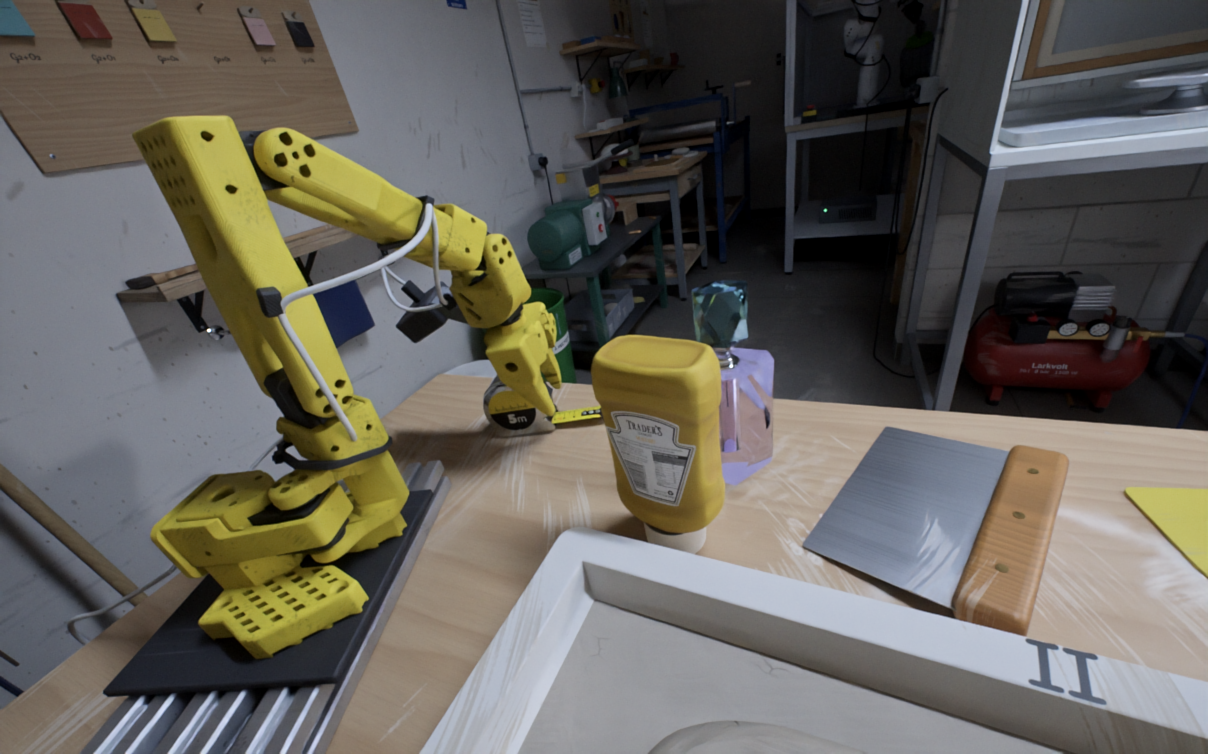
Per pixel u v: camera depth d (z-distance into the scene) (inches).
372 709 10.08
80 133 35.77
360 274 8.51
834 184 159.71
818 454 14.57
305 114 50.81
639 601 10.04
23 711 11.38
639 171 103.87
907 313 73.57
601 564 10.09
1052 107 49.78
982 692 7.39
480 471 16.58
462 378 23.22
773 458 14.74
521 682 8.48
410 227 10.66
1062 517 11.35
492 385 17.11
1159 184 55.81
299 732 8.87
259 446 49.11
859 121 97.47
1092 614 9.39
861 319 92.71
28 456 34.71
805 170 142.50
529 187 90.01
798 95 121.83
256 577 10.72
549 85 94.06
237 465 47.34
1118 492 11.69
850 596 8.58
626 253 135.38
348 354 57.71
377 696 10.30
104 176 37.42
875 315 93.21
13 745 10.68
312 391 9.22
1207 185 54.38
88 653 12.55
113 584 35.35
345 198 9.26
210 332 44.39
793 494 13.34
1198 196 55.11
